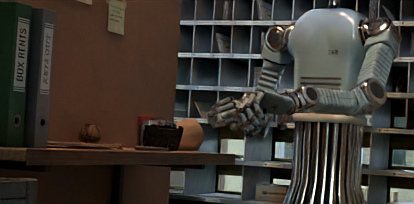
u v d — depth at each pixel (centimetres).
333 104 253.9
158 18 295.9
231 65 436.9
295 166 299.5
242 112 232.7
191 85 429.3
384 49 281.3
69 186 249.6
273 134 452.8
